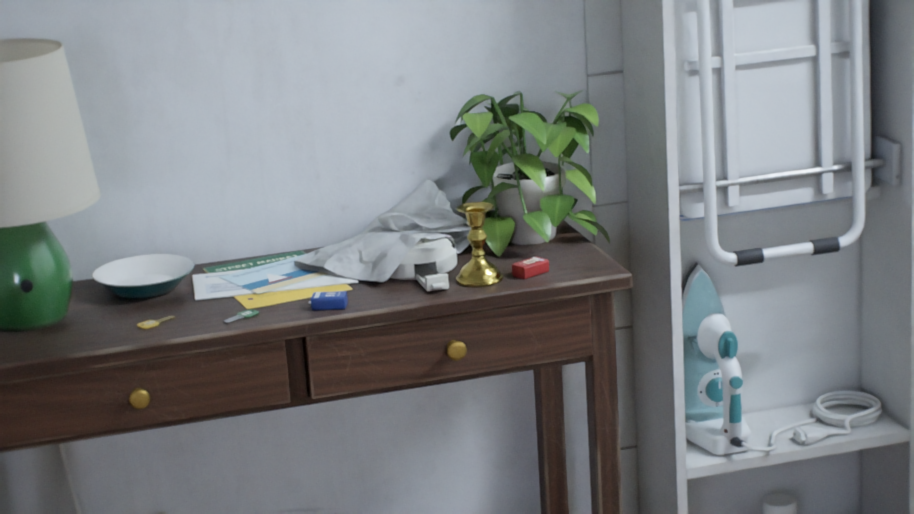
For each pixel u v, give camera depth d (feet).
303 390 8.369
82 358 7.980
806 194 9.508
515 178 9.033
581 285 8.490
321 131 9.147
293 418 9.505
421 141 9.292
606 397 8.746
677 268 9.175
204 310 8.416
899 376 9.802
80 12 8.700
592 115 9.024
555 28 9.317
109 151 8.905
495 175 9.134
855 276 10.066
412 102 9.227
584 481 10.030
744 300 9.932
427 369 8.436
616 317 9.801
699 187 9.296
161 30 8.818
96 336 8.173
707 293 9.742
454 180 9.391
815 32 9.309
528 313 8.491
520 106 9.163
